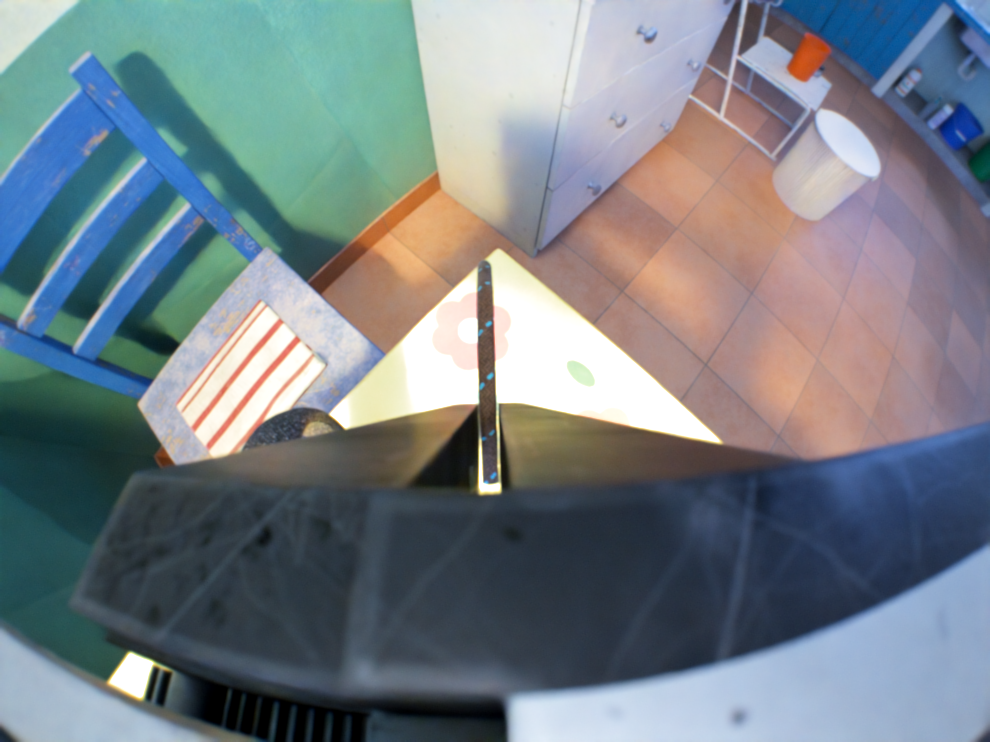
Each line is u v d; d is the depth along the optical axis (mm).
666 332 1113
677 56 755
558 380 298
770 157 1322
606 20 460
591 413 292
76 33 222
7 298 338
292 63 537
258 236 777
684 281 1159
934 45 1255
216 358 592
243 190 659
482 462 113
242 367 588
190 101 441
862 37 1399
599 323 1113
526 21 498
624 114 803
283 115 609
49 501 451
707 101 1401
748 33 1630
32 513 395
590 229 1192
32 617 274
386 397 291
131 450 795
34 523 387
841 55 1626
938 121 1406
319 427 208
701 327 1122
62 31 205
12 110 210
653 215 1217
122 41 284
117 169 410
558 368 300
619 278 1152
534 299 314
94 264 468
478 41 595
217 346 599
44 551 374
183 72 395
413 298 1117
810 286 1180
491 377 106
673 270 1167
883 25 1233
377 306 1108
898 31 1186
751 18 1699
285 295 625
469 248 1162
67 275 353
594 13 429
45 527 407
